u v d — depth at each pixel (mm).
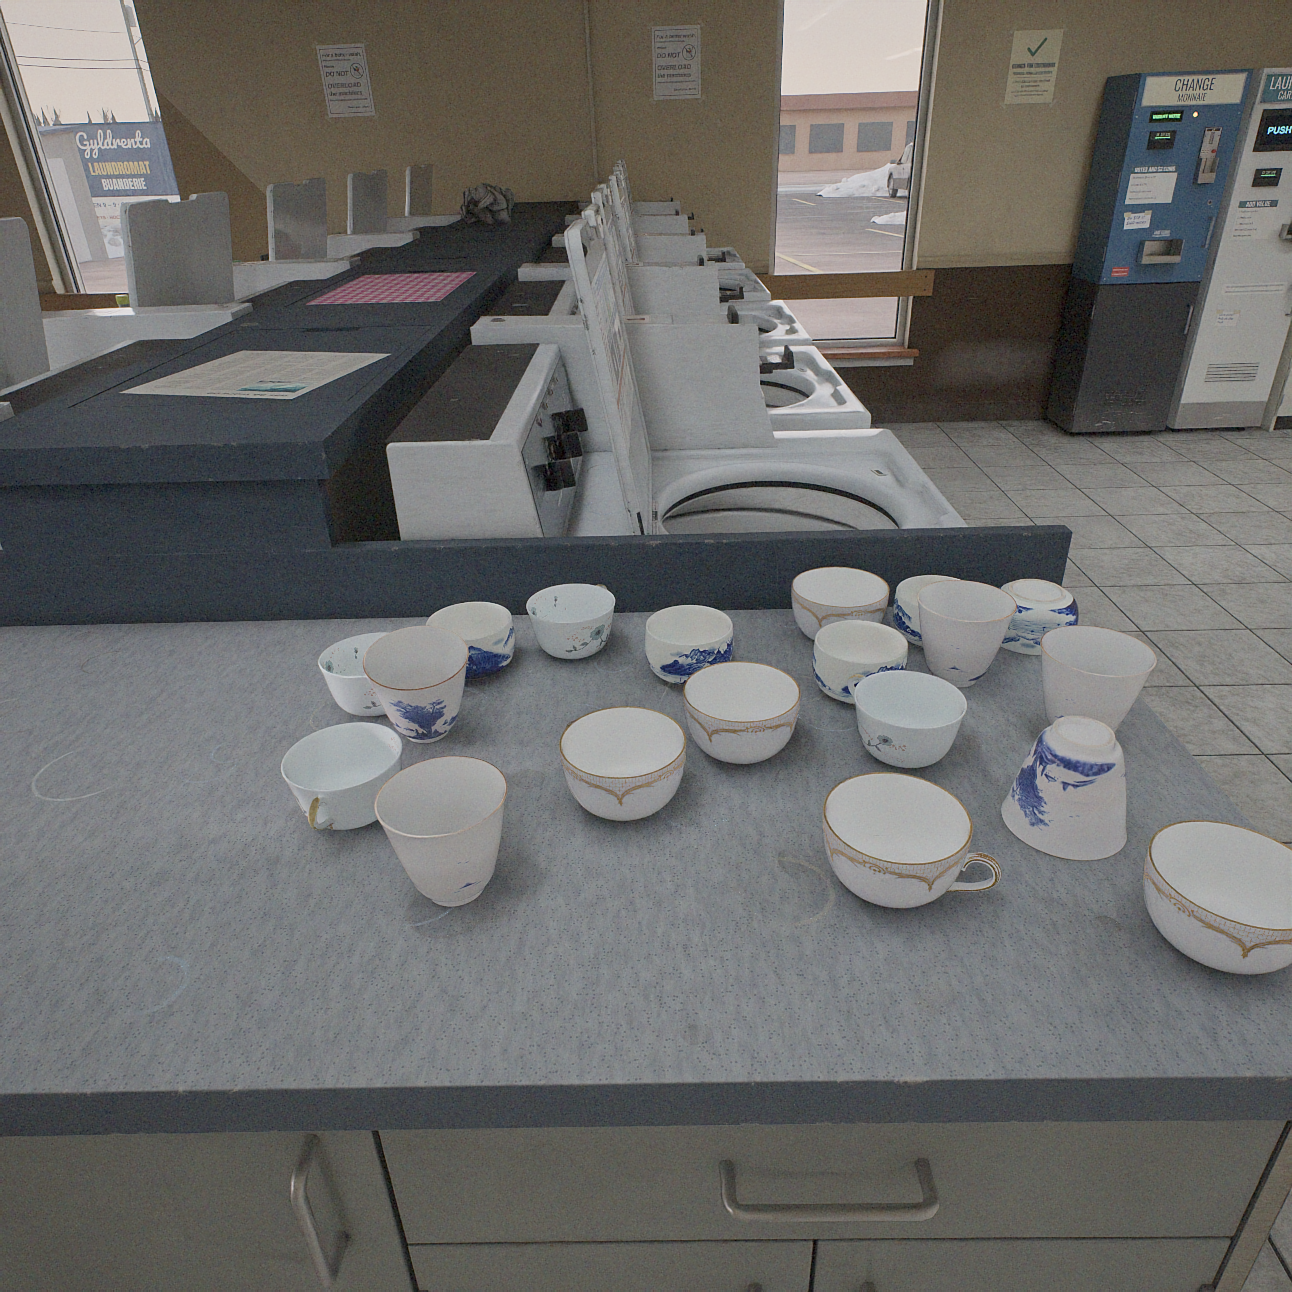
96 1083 543
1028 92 4252
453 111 4298
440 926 643
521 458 1022
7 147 4381
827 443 1576
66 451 961
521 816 745
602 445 1563
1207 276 4316
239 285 2369
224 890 681
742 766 796
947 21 4126
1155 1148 614
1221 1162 620
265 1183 637
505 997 589
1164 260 4188
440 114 4304
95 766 823
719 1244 670
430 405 1147
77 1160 625
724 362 1498
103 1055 560
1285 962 562
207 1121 550
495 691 916
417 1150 619
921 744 753
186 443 961
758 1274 687
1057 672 777
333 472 985
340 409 1067
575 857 701
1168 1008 568
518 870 690
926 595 906
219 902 670
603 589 987
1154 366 4458
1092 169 4335
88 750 845
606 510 1323
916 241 4583
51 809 771
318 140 4357
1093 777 664
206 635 1038
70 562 1035
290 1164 627
